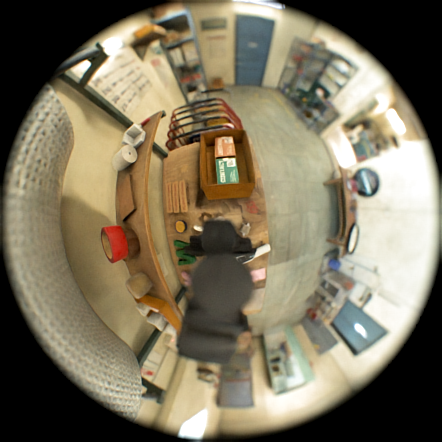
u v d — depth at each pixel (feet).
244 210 1.753
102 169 0.476
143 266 0.712
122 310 0.412
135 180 0.662
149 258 0.692
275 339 4.810
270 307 4.523
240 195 1.632
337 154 3.173
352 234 2.052
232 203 1.764
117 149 0.613
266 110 3.662
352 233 2.051
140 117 0.758
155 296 0.738
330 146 3.226
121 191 0.645
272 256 4.328
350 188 1.906
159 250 1.632
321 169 3.650
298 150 3.768
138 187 0.661
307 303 4.227
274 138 3.879
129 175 0.626
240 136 1.422
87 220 0.349
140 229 0.681
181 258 1.928
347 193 2.111
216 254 0.300
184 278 1.964
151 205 1.559
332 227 3.798
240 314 0.272
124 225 0.708
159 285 0.709
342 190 3.050
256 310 1.874
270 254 4.332
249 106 3.754
